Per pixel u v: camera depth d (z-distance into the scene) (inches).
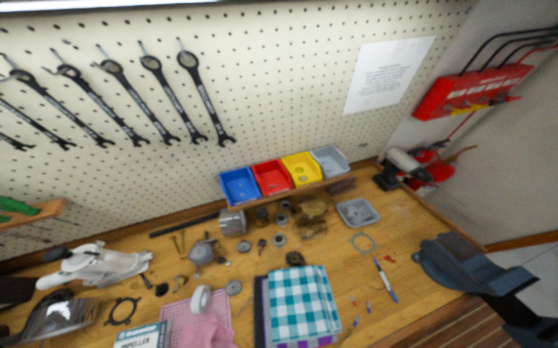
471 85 22.26
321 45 13.65
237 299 20.57
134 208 21.62
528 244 37.44
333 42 13.77
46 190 15.71
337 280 21.59
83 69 10.29
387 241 24.73
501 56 23.14
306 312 18.72
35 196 15.83
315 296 19.90
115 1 6.35
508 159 35.60
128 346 16.49
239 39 11.62
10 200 13.99
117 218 22.06
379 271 21.91
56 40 9.09
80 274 19.16
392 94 20.66
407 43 15.96
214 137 17.18
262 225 26.05
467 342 39.63
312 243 24.88
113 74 10.40
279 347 17.10
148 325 17.46
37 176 14.43
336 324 18.61
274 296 19.68
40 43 9.00
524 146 32.97
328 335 17.79
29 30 8.56
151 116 12.95
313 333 17.57
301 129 20.31
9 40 8.60
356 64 15.94
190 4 10.25
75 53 9.68
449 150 44.83
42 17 8.39
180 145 16.62
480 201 42.90
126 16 9.23
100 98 11.18
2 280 19.71
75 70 9.76
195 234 26.40
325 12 12.01
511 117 33.06
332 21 12.59
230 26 10.94
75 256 16.97
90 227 21.72
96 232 22.91
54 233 20.45
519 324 16.23
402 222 26.67
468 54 20.86
